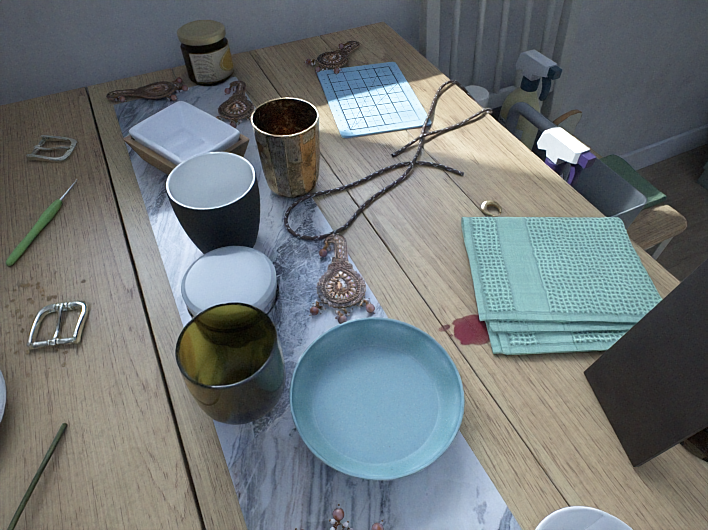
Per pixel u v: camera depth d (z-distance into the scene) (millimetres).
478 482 401
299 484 398
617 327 488
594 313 495
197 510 390
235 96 743
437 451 397
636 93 1501
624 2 1211
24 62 742
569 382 460
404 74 804
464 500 392
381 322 471
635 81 1457
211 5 802
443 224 589
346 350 470
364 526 379
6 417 435
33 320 499
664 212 1030
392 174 646
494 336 486
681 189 1753
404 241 571
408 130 707
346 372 457
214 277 458
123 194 617
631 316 493
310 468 406
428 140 693
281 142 531
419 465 390
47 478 403
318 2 876
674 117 1701
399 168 654
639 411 404
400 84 779
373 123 712
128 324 496
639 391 404
